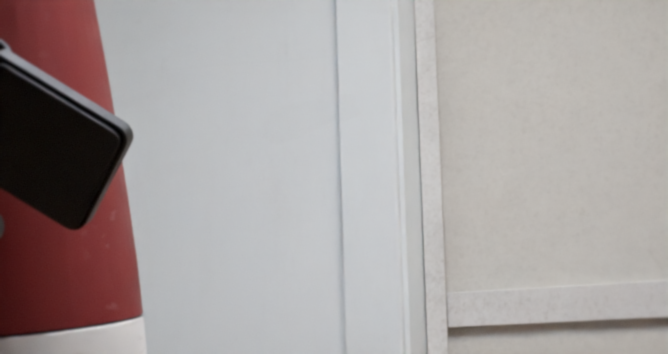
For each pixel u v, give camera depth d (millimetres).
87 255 665
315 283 1526
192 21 1636
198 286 1580
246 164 1581
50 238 656
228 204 1582
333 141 1544
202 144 1606
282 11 1593
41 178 339
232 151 1590
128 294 686
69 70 671
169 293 1593
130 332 684
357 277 1494
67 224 341
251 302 1552
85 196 338
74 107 332
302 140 1559
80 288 661
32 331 651
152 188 1623
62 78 667
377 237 1492
